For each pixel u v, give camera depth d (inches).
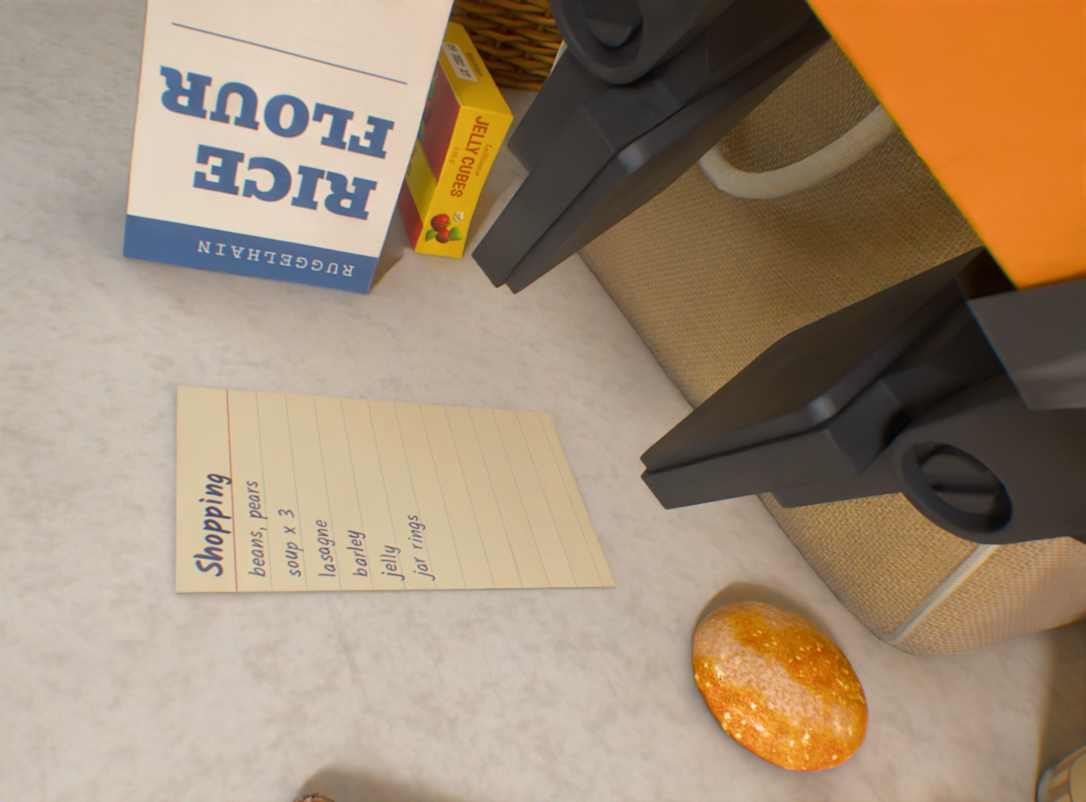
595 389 15.30
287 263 14.19
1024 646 14.19
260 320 13.59
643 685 11.07
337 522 11.22
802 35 3.41
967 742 12.27
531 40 22.95
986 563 11.41
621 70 2.88
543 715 10.27
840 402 3.15
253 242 13.80
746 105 3.67
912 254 11.45
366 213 13.84
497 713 10.08
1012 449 2.59
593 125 2.99
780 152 13.28
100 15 18.96
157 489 10.73
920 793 11.35
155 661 9.18
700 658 11.29
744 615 11.66
